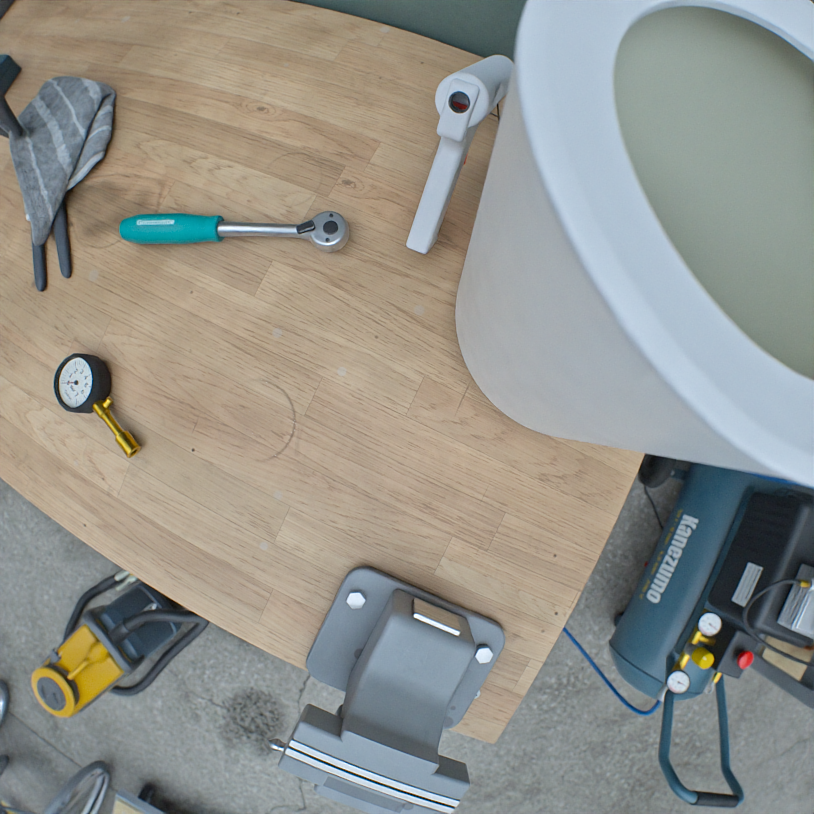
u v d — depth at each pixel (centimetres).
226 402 40.8
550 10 10.5
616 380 12.9
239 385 40.9
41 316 41.1
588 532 40.4
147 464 40.4
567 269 11.4
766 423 10.0
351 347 41.1
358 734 27.3
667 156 25.4
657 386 11.0
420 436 40.7
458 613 38.5
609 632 125.9
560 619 39.9
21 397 40.7
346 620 38.5
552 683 125.0
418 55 42.7
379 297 41.3
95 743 122.3
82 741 122.2
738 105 18.7
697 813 121.6
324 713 29.4
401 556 40.2
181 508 40.3
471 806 122.5
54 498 40.2
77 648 91.5
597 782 122.9
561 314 13.4
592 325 11.9
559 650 125.6
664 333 10.0
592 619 126.1
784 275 22.5
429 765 27.1
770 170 20.4
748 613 70.5
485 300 21.8
